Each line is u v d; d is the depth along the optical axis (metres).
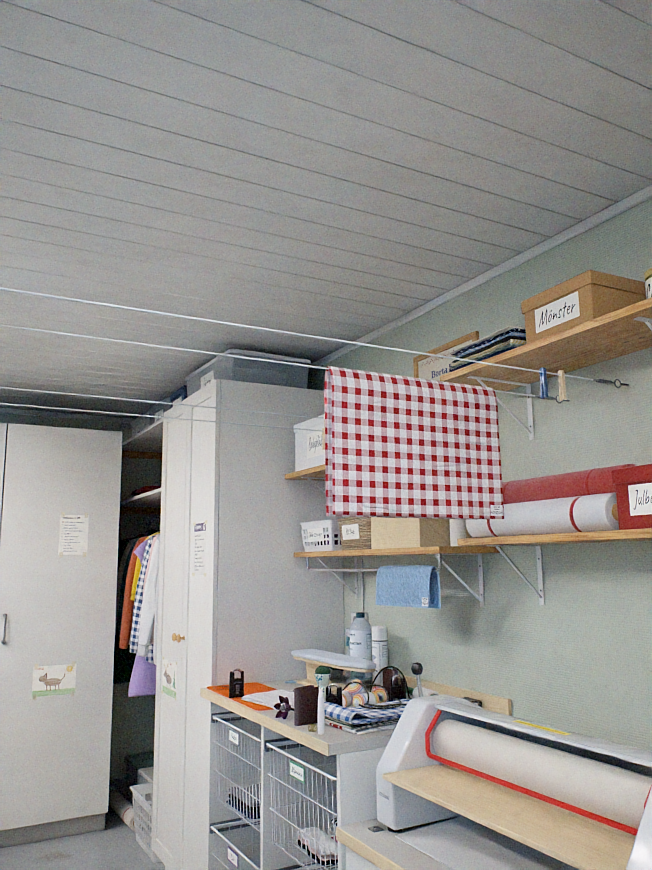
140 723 4.465
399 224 2.065
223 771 2.695
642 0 1.247
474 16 1.279
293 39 1.330
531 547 2.144
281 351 3.288
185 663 3.030
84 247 2.188
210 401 3.020
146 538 3.958
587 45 1.354
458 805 1.532
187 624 3.056
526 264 2.251
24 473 3.814
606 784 1.386
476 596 2.296
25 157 1.703
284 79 1.439
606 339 1.757
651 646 1.769
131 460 4.697
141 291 2.546
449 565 2.473
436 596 2.223
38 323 2.868
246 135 1.626
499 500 1.850
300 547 3.014
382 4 1.249
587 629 1.942
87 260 2.281
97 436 4.025
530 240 2.178
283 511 3.003
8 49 1.348
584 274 1.720
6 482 3.765
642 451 1.832
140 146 1.664
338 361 3.272
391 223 2.058
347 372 1.697
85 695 3.784
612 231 1.967
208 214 1.990
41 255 2.240
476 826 1.785
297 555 2.948
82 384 3.841
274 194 1.888
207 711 2.762
